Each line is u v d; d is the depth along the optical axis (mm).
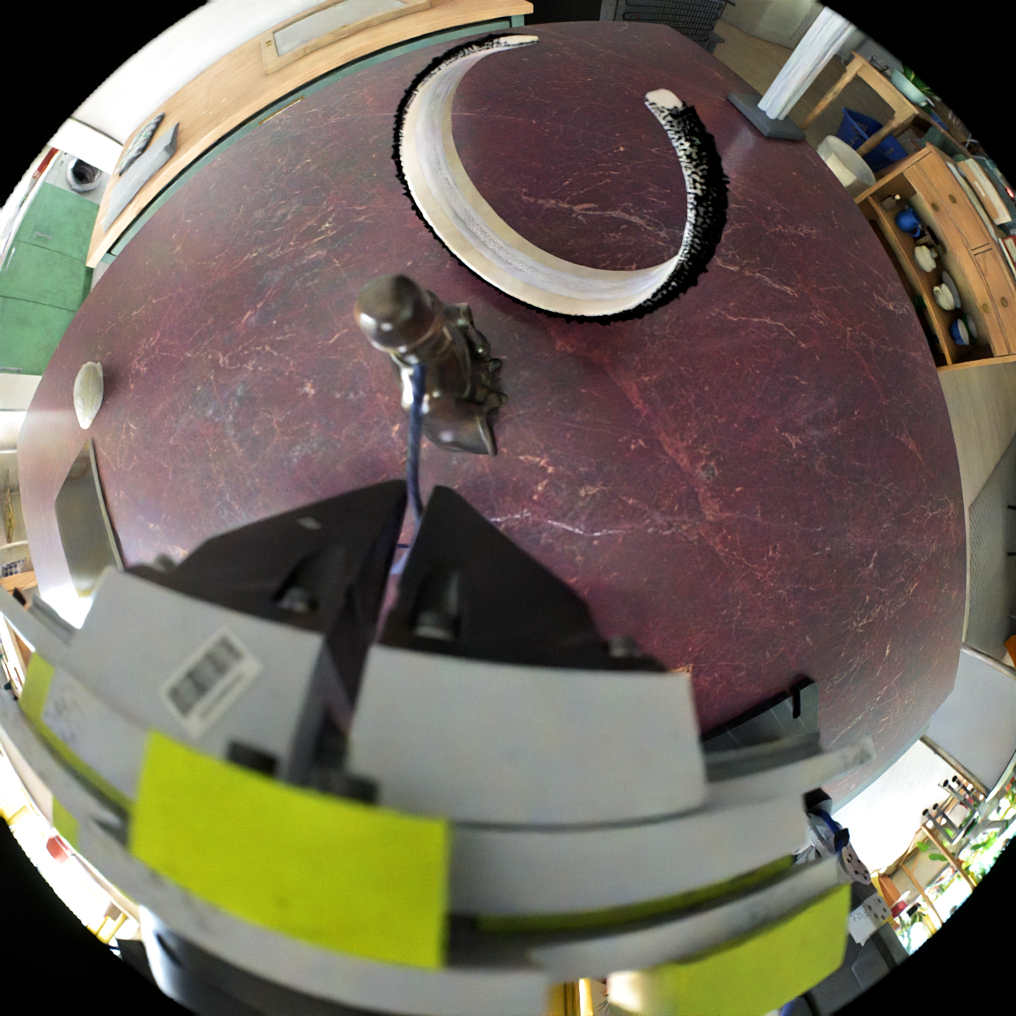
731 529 225
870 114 652
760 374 214
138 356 225
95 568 242
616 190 203
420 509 102
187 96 181
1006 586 961
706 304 211
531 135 199
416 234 212
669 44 170
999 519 930
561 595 69
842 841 117
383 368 222
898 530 219
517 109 196
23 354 515
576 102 193
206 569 52
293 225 212
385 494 95
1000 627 988
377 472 228
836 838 124
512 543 84
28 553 771
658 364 216
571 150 200
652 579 230
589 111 194
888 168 524
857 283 199
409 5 156
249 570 55
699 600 230
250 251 214
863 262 196
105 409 231
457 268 214
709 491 223
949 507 214
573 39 177
